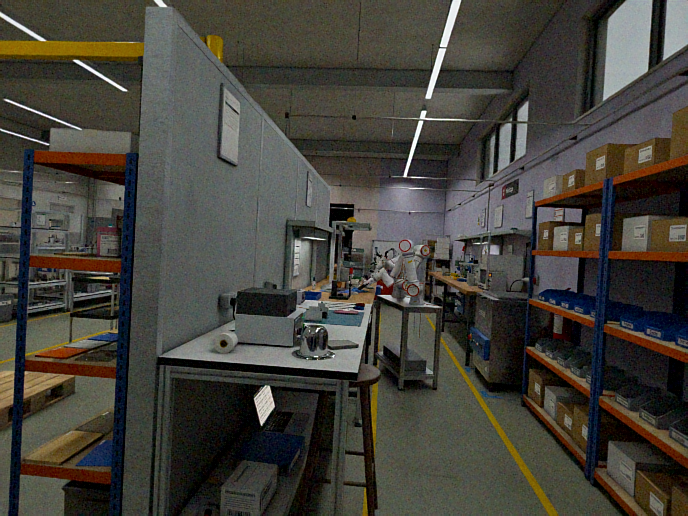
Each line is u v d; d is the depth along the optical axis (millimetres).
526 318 3766
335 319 2405
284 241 3303
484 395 3983
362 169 12741
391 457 2701
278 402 2937
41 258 1522
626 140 3156
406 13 4862
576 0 4175
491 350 4056
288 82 6528
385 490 2329
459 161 10504
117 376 1499
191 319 1745
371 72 6418
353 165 12763
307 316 2330
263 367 1445
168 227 1518
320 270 5318
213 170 1882
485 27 5069
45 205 11817
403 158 12591
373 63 6226
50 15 5350
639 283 2898
